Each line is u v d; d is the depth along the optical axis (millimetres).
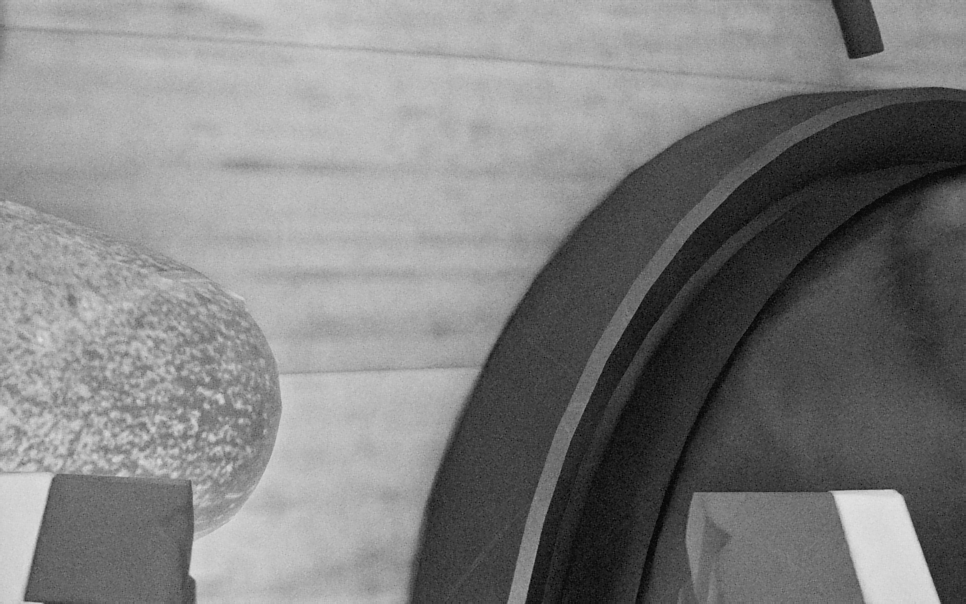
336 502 287
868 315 275
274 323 280
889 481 255
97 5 262
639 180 312
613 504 285
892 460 256
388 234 291
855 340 273
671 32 321
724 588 139
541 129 306
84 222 262
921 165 321
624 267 293
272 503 281
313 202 283
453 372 298
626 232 300
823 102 319
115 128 264
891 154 328
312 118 282
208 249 273
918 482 252
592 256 300
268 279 279
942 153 335
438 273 296
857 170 328
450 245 297
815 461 264
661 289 294
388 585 293
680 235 293
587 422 287
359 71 287
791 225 305
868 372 267
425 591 291
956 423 253
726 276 300
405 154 292
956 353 261
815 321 280
